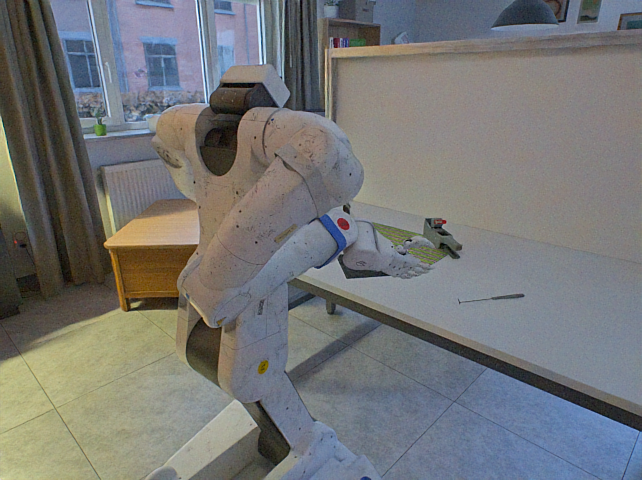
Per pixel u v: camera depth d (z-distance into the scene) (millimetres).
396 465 1569
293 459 1059
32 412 1833
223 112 799
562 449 1633
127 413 1821
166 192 3403
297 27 3704
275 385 915
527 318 1164
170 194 3431
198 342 880
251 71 784
